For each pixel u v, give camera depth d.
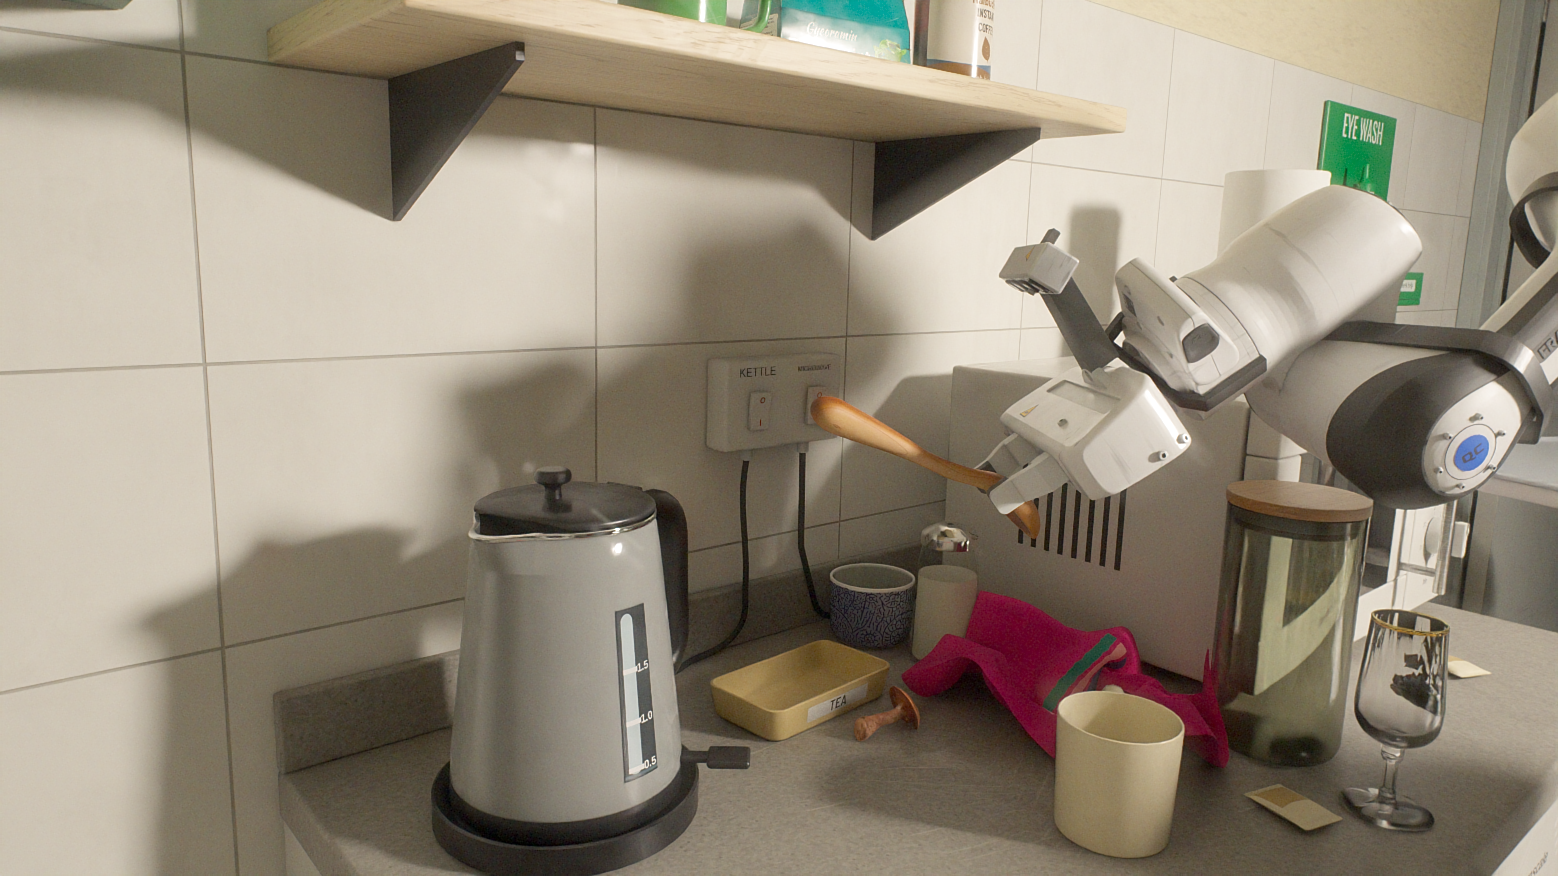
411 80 0.709
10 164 0.611
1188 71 1.438
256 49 0.686
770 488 1.041
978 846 0.683
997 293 1.233
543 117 0.825
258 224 0.702
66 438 0.648
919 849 0.678
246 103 0.687
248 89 0.686
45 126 0.619
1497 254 2.287
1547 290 0.623
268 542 0.735
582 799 0.640
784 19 0.803
